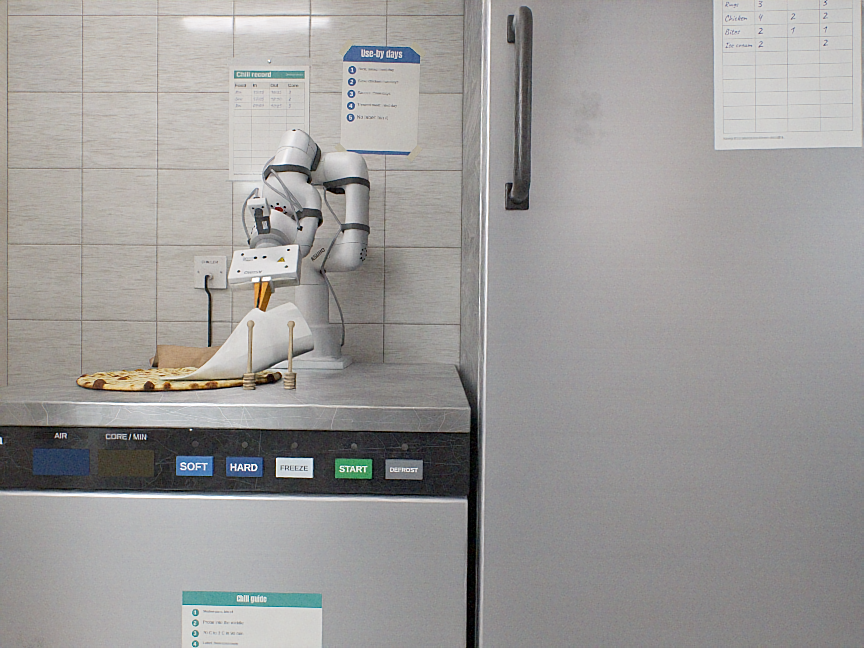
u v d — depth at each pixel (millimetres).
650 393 750
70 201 1490
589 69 746
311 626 763
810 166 741
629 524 753
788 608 750
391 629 761
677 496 751
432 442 761
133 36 1481
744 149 743
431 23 1464
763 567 750
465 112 1310
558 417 753
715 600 752
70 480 772
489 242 751
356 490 764
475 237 895
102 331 1493
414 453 761
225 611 765
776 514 748
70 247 1492
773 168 742
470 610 916
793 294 744
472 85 1029
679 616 753
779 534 749
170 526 766
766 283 745
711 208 745
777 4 739
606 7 744
